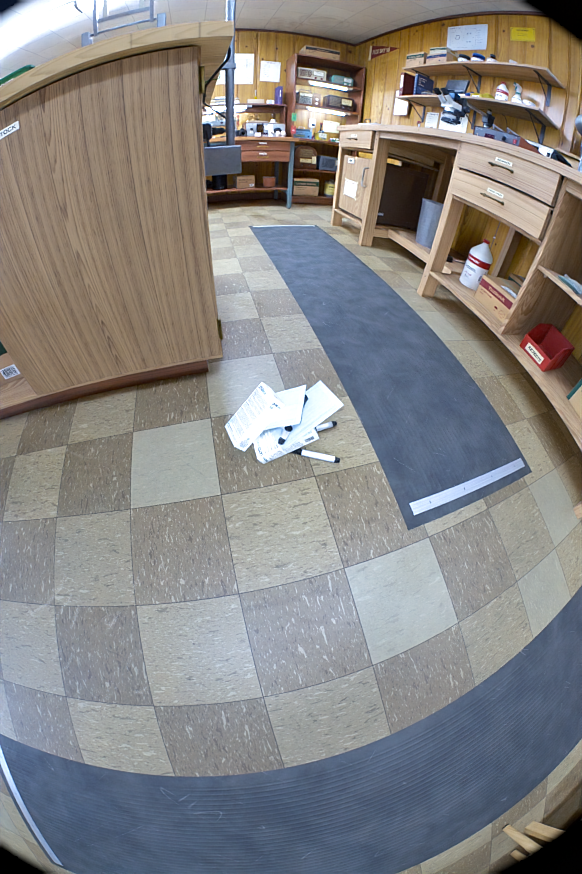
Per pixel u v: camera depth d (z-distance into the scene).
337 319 1.072
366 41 0.823
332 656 0.445
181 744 0.312
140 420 0.767
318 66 1.279
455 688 0.366
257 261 1.415
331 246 1.619
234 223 1.943
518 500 0.630
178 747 0.306
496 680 0.350
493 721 0.280
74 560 0.527
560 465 0.696
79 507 0.605
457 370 0.935
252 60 1.177
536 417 0.826
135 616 0.474
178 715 0.355
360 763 0.283
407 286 1.338
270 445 0.674
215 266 1.375
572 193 0.306
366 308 1.141
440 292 1.349
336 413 0.797
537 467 0.694
